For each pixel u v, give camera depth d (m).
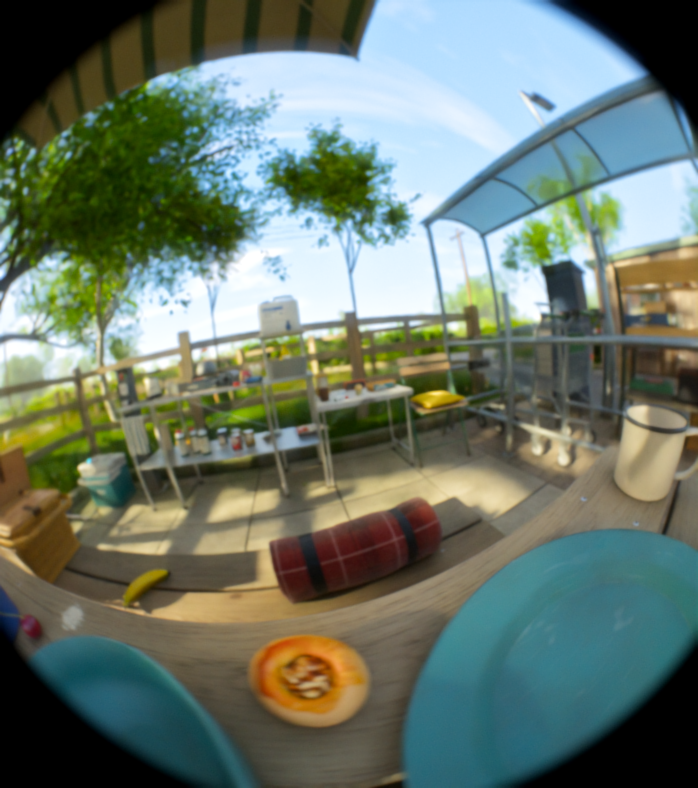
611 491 0.145
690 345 0.301
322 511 1.349
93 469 1.124
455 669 0.057
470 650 0.066
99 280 2.891
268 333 1.617
